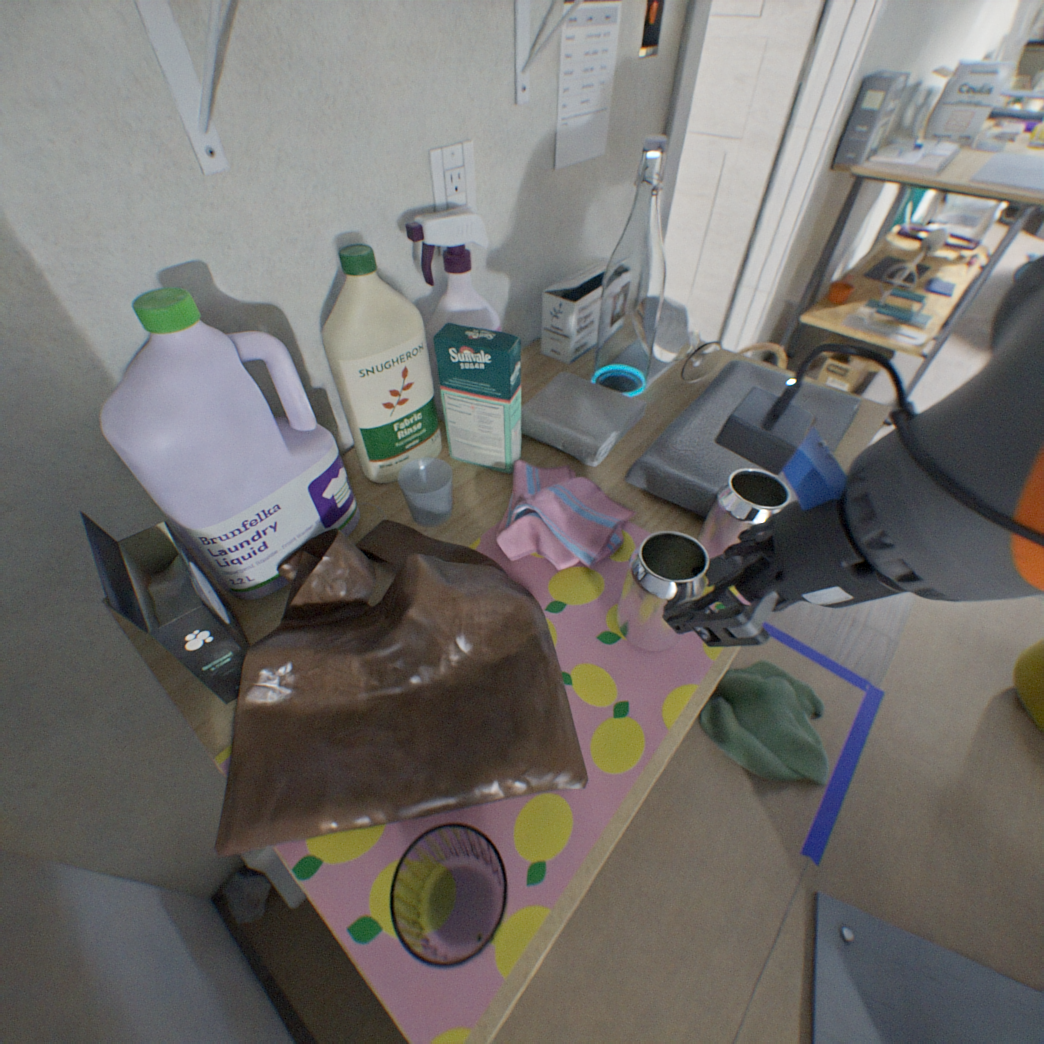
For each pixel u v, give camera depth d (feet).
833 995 2.930
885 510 0.830
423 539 1.902
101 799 2.228
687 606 1.297
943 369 7.467
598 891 3.302
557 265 2.811
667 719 1.450
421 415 2.004
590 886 3.320
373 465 2.029
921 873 3.352
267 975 3.043
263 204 1.569
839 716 4.052
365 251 1.568
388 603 1.617
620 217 3.042
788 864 3.392
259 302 1.703
